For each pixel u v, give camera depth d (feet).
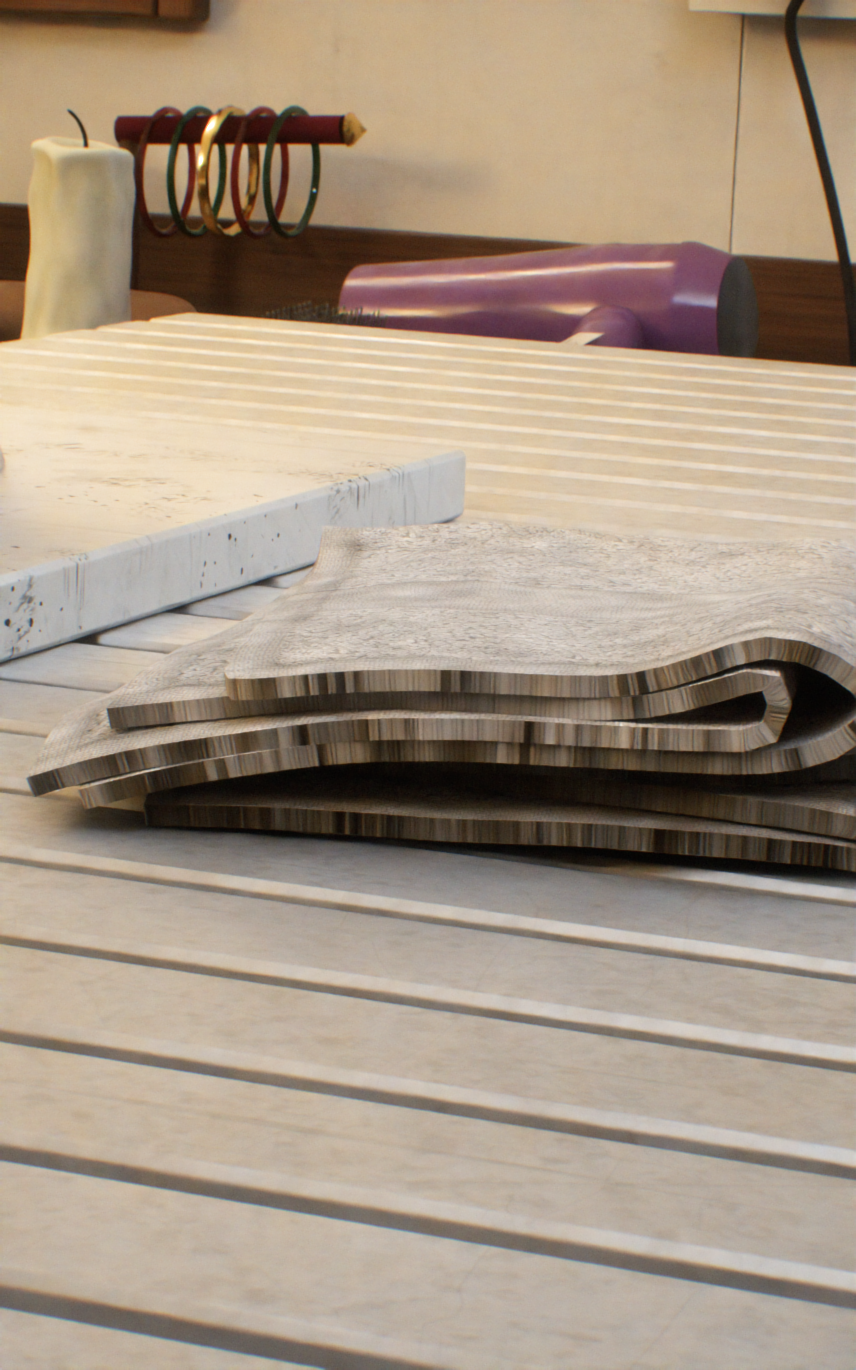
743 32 6.112
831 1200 1.433
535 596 2.148
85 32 6.520
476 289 5.736
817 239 6.121
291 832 1.988
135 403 3.780
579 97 6.225
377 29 6.330
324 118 6.157
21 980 1.686
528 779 1.979
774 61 6.099
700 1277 1.372
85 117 6.546
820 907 1.877
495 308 5.712
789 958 1.786
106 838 1.957
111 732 1.998
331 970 1.724
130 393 3.875
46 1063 1.564
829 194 5.935
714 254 5.648
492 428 3.731
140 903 1.829
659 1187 1.439
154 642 2.509
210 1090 1.537
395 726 1.942
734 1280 1.367
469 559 2.268
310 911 1.827
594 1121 1.530
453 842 1.992
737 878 1.937
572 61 6.219
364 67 6.349
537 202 6.280
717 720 1.941
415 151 6.342
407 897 1.862
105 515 2.658
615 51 6.190
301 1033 1.622
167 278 6.483
